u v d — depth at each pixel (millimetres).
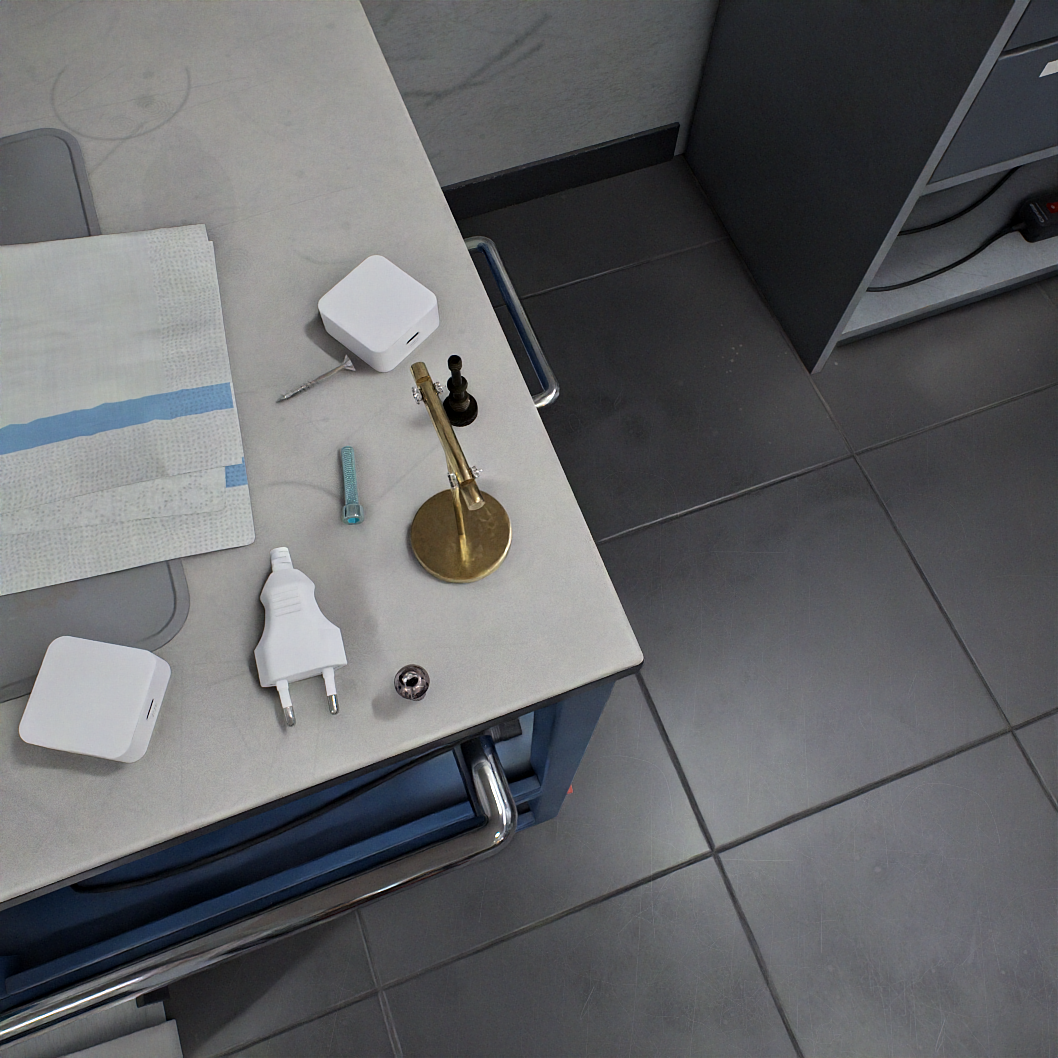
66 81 502
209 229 464
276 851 743
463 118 1374
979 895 1148
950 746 1221
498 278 546
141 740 355
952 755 1216
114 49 512
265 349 436
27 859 346
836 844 1170
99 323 433
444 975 1104
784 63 1234
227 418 417
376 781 760
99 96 498
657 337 1469
